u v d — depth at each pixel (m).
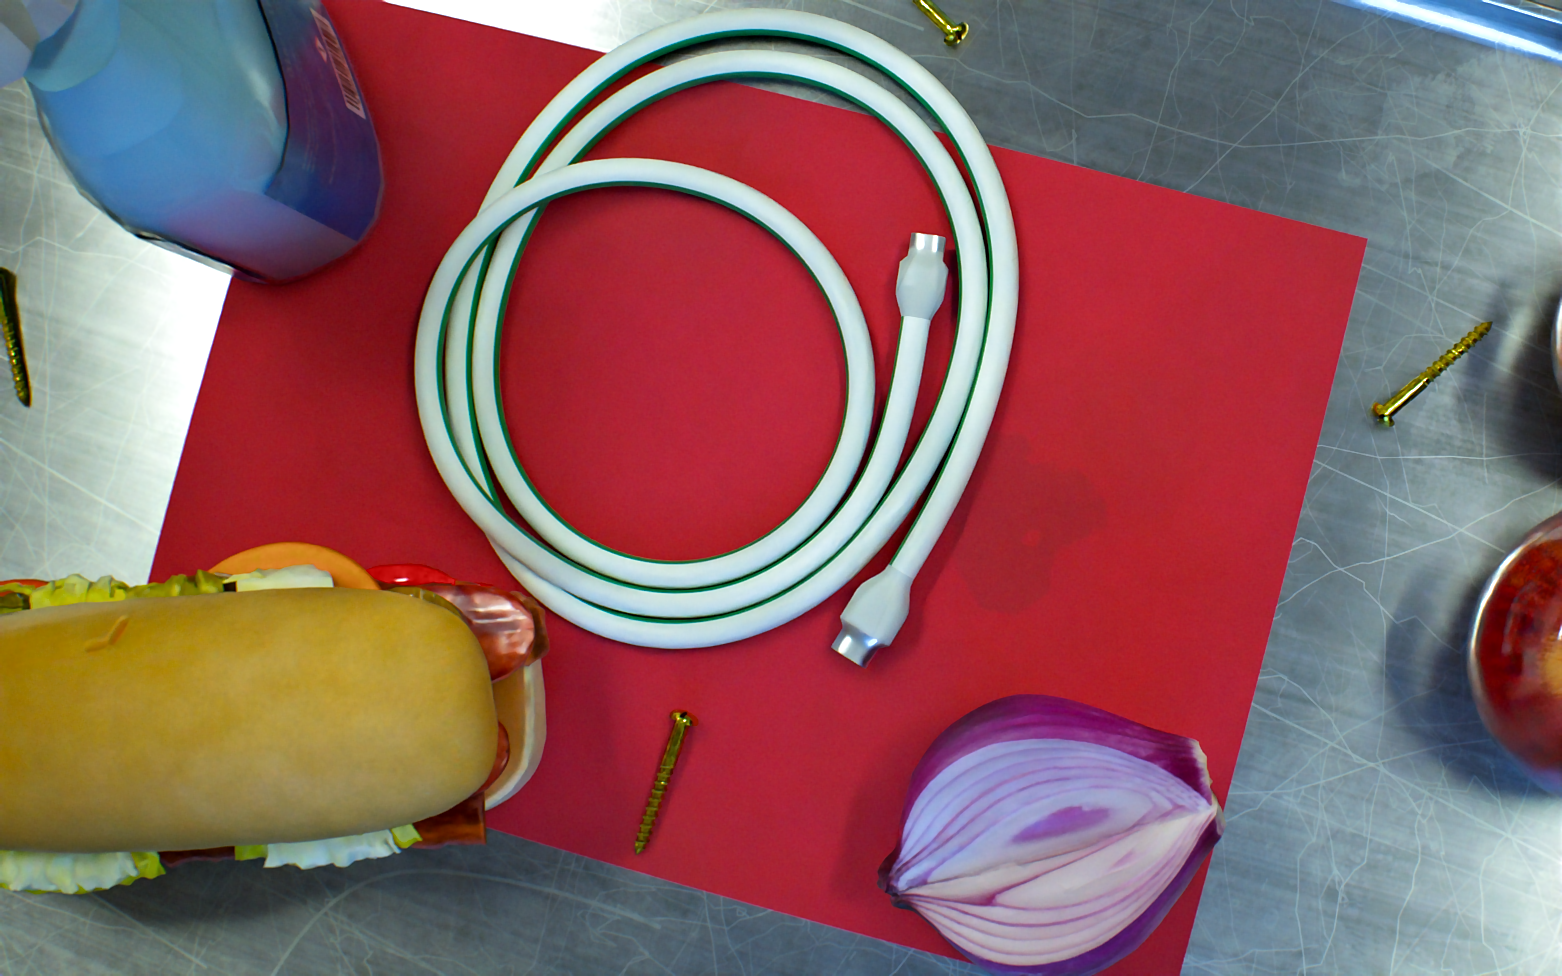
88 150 0.481
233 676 0.499
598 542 0.583
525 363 0.593
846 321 0.585
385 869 0.577
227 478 0.591
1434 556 0.582
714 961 0.573
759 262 0.595
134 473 0.592
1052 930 0.519
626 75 0.603
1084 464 0.587
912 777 0.539
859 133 0.599
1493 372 0.587
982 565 0.584
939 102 0.592
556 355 0.593
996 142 0.598
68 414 0.595
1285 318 0.590
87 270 0.600
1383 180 0.595
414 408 0.593
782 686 0.581
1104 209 0.595
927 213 0.596
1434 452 0.585
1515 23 0.591
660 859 0.576
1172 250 0.593
